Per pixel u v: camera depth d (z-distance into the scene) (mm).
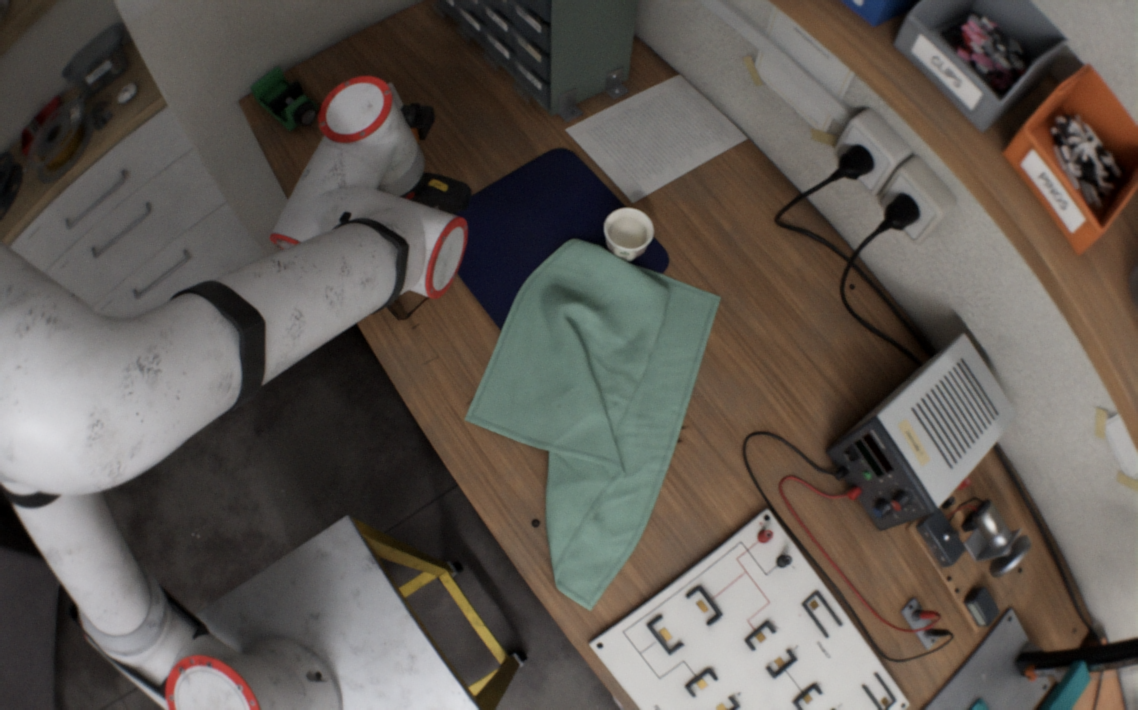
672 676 710
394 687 688
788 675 708
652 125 1009
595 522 785
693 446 829
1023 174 388
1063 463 713
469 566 1624
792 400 853
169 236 1468
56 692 1339
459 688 692
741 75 932
